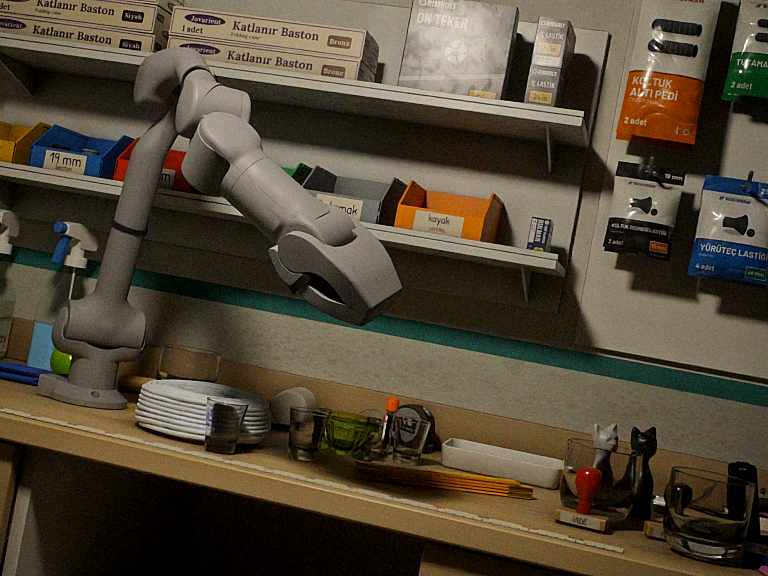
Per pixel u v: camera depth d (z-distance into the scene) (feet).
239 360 6.040
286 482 4.063
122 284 5.001
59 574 4.797
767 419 5.401
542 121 5.108
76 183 5.628
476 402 5.731
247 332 6.039
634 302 5.532
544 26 5.232
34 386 5.311
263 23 5.553
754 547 4.120
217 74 5.484
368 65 5.571
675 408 5.503
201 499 5.973
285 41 5.522
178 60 4.474
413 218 5.247
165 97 4.699
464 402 5.746
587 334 5.577
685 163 5.513
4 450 4.403
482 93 5.339
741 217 5.087
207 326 6.094
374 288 3.760
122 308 5.052
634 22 5.608
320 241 3.752
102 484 5.046
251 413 4.571
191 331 6.114
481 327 5.747
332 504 4.017
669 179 5.207
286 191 3.838
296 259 3.785
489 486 4.560
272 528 5.873
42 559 4.629
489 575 3.939
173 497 5.882
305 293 3.814
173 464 4.166
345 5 5.965
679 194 5.183
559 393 5.637
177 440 4.489
